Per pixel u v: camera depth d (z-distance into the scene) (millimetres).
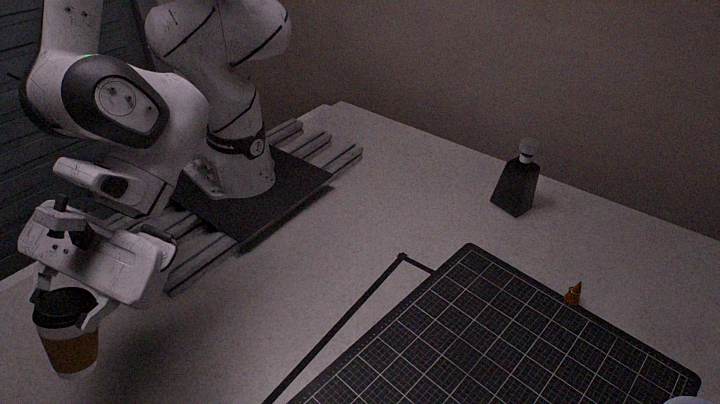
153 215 552
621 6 1000
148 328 765
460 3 1200
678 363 745
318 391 686
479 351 749
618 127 1133
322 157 1192
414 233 973
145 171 533
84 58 472
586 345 765
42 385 681
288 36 821
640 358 749
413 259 913
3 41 1175
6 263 1405
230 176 943
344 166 1134
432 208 1042
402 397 683
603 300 847
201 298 818
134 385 686
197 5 759
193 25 749
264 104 1882
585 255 939
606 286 874
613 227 1012
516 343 764
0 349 725
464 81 1309
